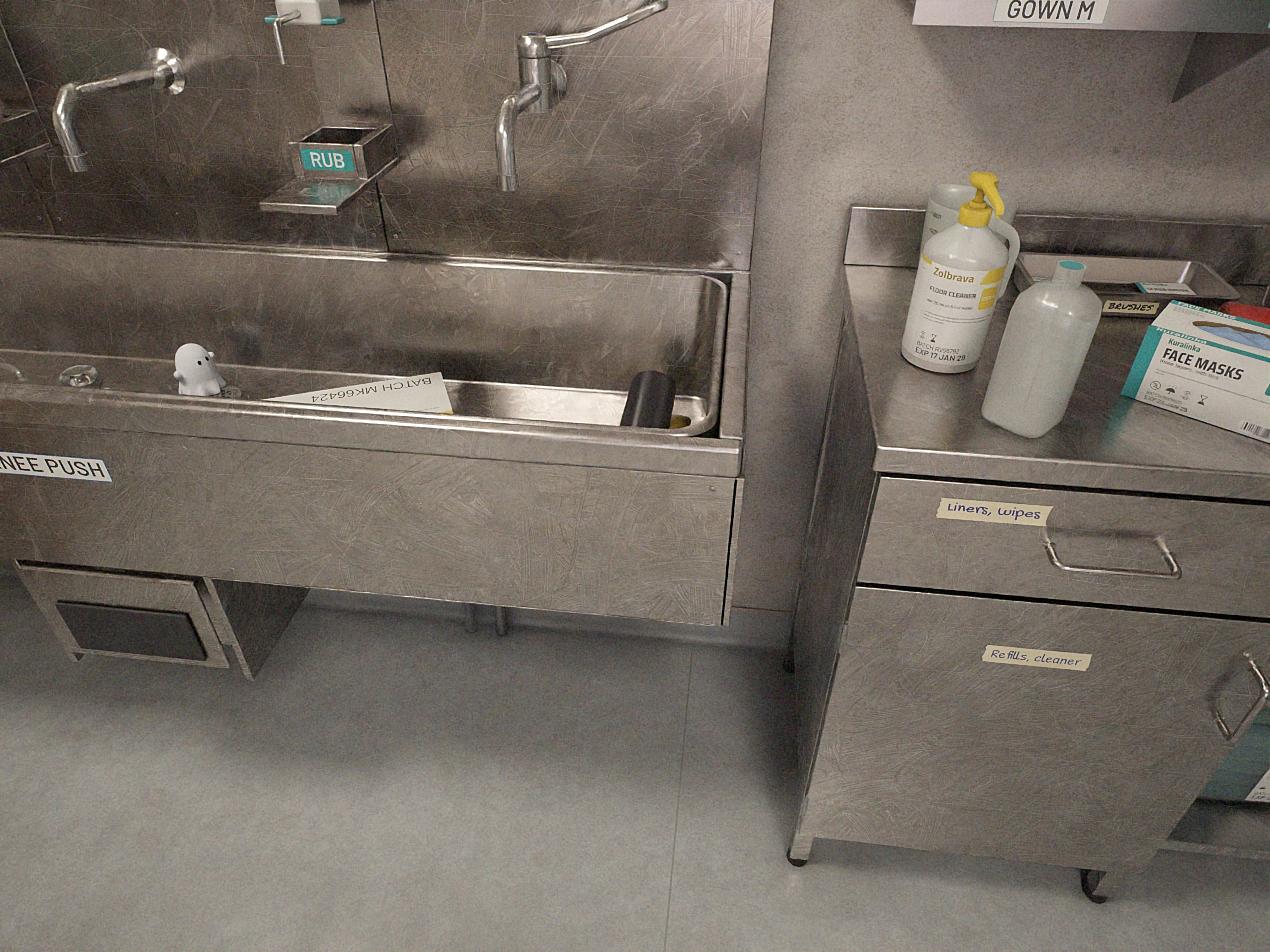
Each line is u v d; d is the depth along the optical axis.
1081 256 1.199
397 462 0.944
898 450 0.881
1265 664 0.997
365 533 1.018
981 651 1.043
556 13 1.068
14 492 1.053
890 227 1.231
